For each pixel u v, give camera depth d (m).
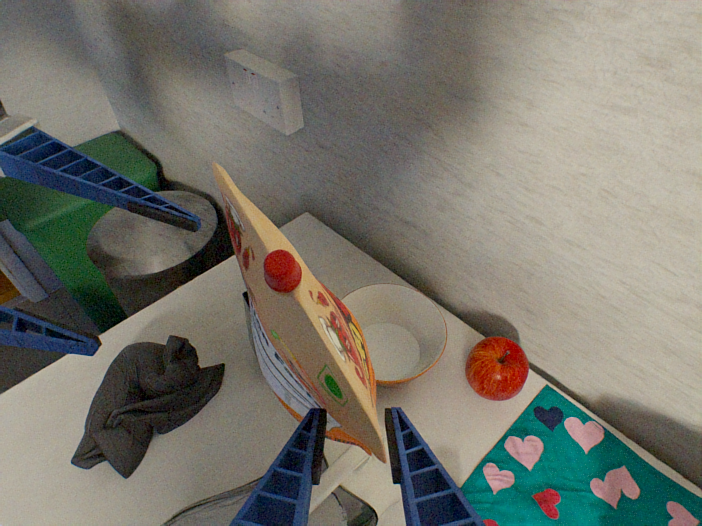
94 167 0.212
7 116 0.220
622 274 0.462
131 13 1.014
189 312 0.686
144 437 0.533
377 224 0.737
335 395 0.120
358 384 0.117
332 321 0.126
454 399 0.581
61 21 1.319
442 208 0.606
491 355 0.552
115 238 1.090
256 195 1.029
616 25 0.355
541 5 0.387
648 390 0.514
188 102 1.038
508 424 0.558
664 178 0.387
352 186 0.733
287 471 0.112
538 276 0.545
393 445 0.125
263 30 0.691
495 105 0.469
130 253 1.055
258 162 0.936
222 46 0.803
